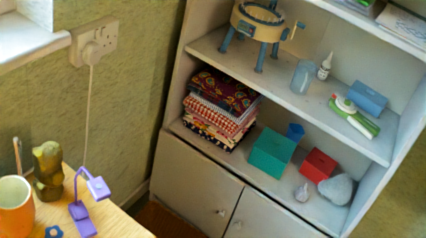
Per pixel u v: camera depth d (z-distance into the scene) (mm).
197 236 1472
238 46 1362
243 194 1360
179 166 1494
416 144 1306
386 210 1485
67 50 891
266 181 1364
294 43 1399
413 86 1204
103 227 723
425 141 1281
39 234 676
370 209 1528
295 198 1330
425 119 906
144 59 1227
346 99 1164
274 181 1374
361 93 1219
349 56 1297
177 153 1469
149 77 1314
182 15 1304
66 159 1104
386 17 952
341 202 1327
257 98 1469
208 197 1473
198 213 1548
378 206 1500
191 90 1393
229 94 1320
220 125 1372
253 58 1317
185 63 1351
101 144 1243
